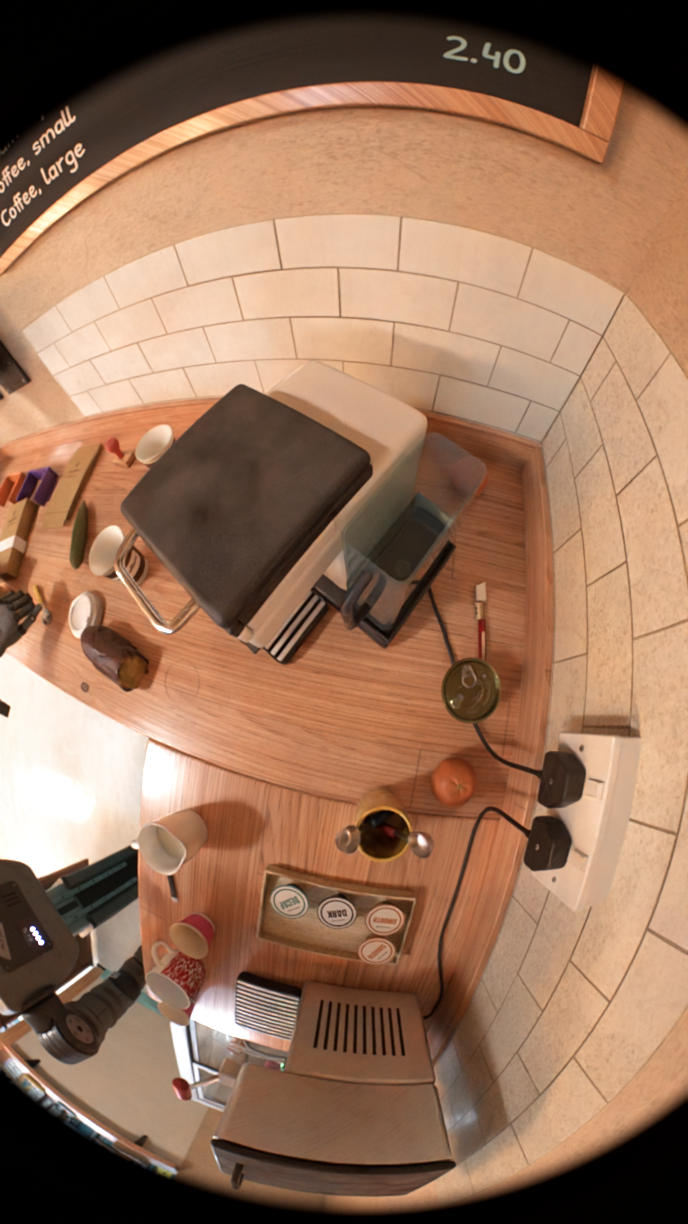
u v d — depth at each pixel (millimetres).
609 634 265
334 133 96
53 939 177
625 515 250
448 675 410
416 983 315
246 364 426
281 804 402
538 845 218
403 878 373
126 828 1132
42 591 485
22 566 503
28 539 522
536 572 441
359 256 248
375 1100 93
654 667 193
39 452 604
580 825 197
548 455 438
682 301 103
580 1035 75
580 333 260
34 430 537
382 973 324
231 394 255
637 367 198
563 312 244
